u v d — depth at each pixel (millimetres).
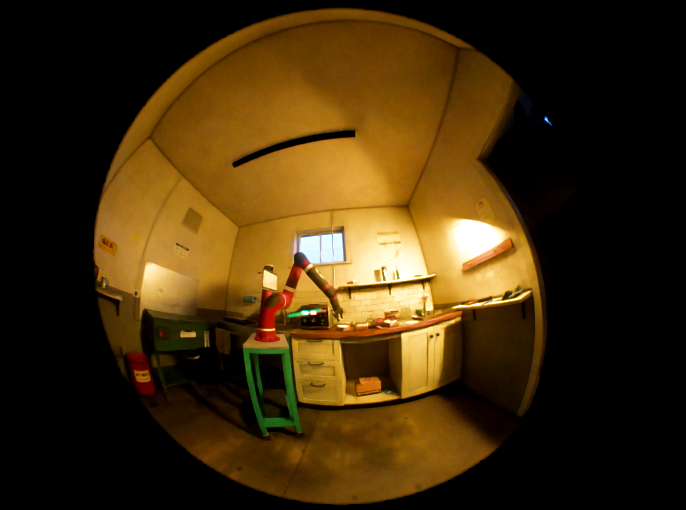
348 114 862
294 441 375
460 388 654
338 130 1027
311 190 1817
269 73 356
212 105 396
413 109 726
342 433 507
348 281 1840
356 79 521
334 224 2161
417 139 1047
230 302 1853
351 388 1122
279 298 956
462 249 1032
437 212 1383
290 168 1419
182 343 595
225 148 909
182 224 1068
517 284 413
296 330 1245
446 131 773
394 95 630
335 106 779
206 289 1474
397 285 1749
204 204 1447
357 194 1953
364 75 479
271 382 1041
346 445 373
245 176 1368
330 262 2073
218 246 1819
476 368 603
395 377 1060
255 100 561
